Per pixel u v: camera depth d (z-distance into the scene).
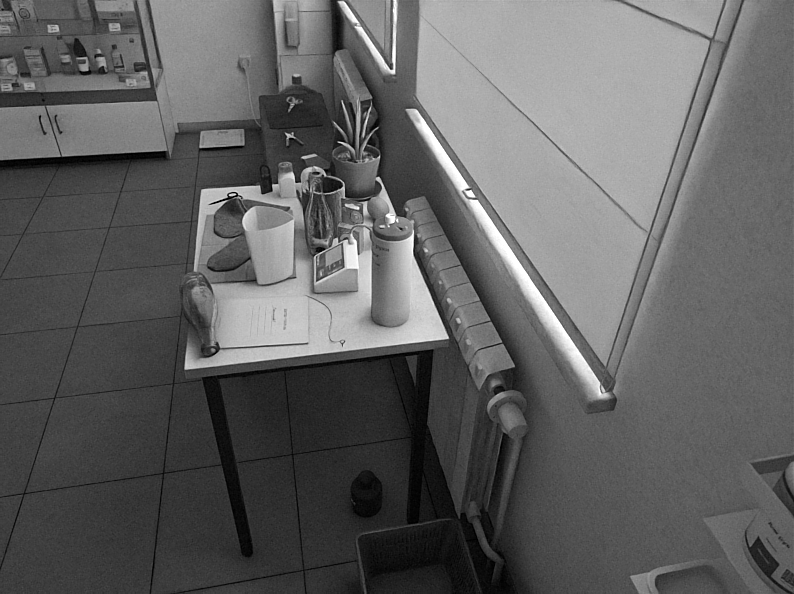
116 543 1.706
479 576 1.656
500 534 1.567
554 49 1.034
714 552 0.786
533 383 1.317
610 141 0.895
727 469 0.746
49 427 2.031
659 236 0.804
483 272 1.565
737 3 0.636
